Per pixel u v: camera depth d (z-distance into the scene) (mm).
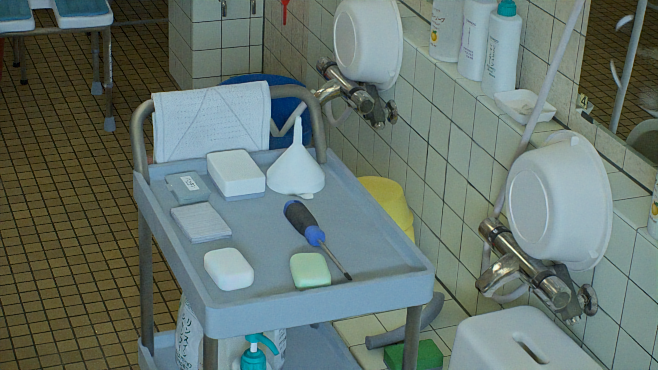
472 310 2769
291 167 2002
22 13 3818
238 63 4257
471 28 2657
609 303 2240
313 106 2109
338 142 3422
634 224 2140
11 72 4464
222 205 1961
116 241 3414
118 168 3813
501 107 2539
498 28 2543
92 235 3435
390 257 1839
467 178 2713
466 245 2757
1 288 3170
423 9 3044
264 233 1886
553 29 2492
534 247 2272
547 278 2239
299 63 3941
